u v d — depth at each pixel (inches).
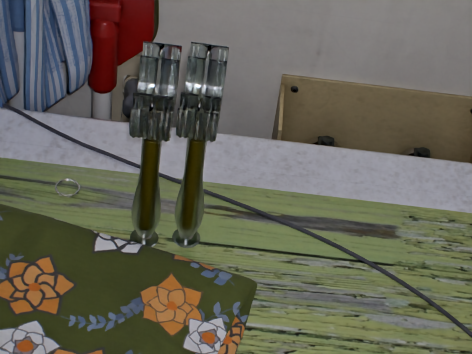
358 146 50.49
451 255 40.25
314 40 47.23
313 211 41.02
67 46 44.08
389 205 41.60
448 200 42.14
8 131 42.38
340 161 43.04
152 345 35.56
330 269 39.26
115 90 49.20
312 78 48.32
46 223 38.40
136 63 48.23
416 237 40.66
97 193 40.58
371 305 38.37
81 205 40.12
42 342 35.63
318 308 38.06
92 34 45.29
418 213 41.47
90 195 40.48
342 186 42.09
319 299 38.33
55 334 35.88
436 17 46.19
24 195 40.17
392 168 43.06
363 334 37.52
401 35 46.83
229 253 39.30
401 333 37.70
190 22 47.00
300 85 48.53
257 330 37.20
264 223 40.40
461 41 46.86
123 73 48.60
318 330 37.44
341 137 50.21
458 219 41.47
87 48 44.74
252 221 40.41
